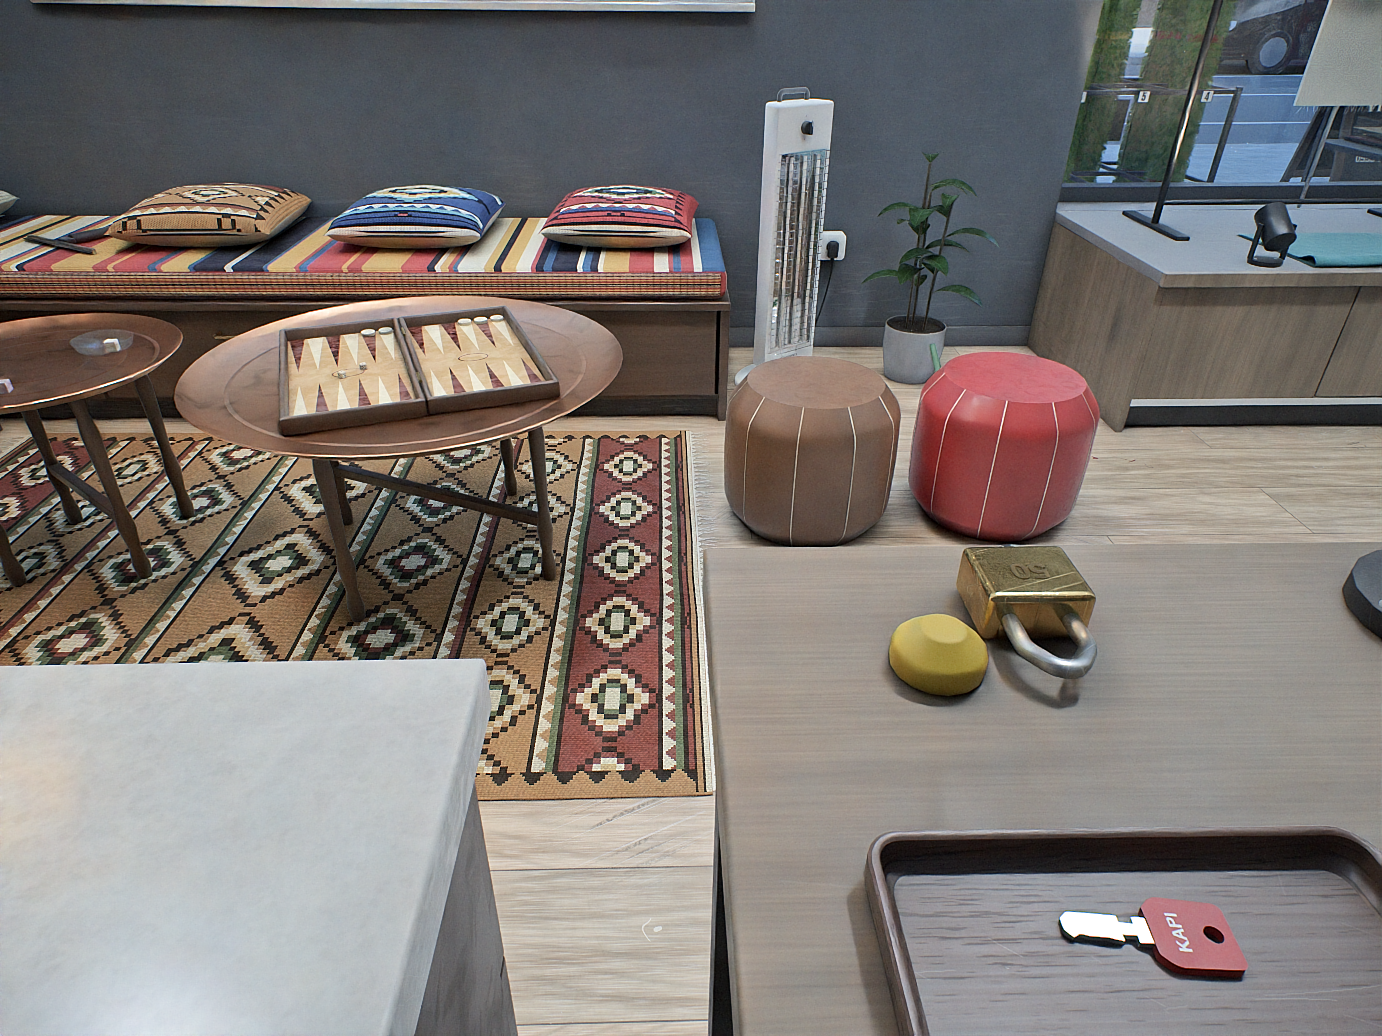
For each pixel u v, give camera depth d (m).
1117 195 2.927
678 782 1.368
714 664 0.391
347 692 0.388
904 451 2.355
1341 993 0.261
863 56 2.573
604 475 2.221
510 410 1.546
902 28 2.539
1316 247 2.411
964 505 1.912
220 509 2.066
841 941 0.278
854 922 0.283
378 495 2.128
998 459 1.827
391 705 0.381
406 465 2.261
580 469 2.247
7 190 2.707
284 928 0.291
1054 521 1.925
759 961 0.272
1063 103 2.655
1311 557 0.466
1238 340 2.328
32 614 1.722
